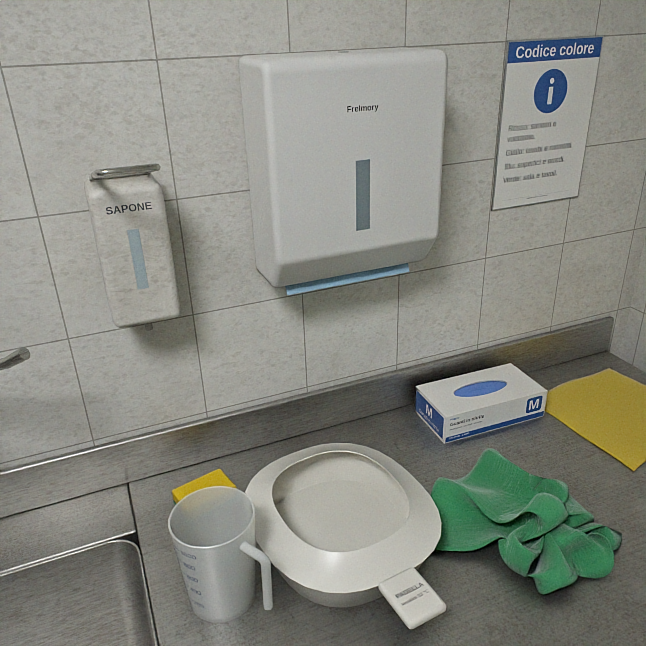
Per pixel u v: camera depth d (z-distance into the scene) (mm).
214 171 961
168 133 912
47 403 1007
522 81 1109
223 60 901
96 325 987
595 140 1234
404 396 1293
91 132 871
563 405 1289
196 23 868
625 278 1434
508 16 1051
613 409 1272
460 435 1195
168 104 896
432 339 1278
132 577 1020
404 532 881
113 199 828
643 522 992
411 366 1279
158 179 933
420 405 1256
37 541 994
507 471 1049
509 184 1190
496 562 927
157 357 1051
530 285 1325
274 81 814
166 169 932
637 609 849
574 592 876
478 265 1246
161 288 905
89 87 848
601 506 1026
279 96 825
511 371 1303
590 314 1437
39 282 926
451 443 1188
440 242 1186
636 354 1494
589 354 1472
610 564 895
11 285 912
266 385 1162
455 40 1031
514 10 1051
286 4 904
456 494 1016
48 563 961
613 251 1382
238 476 1120
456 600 869
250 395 1157
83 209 908
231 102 929
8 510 1042
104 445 1069
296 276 973
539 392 1228
